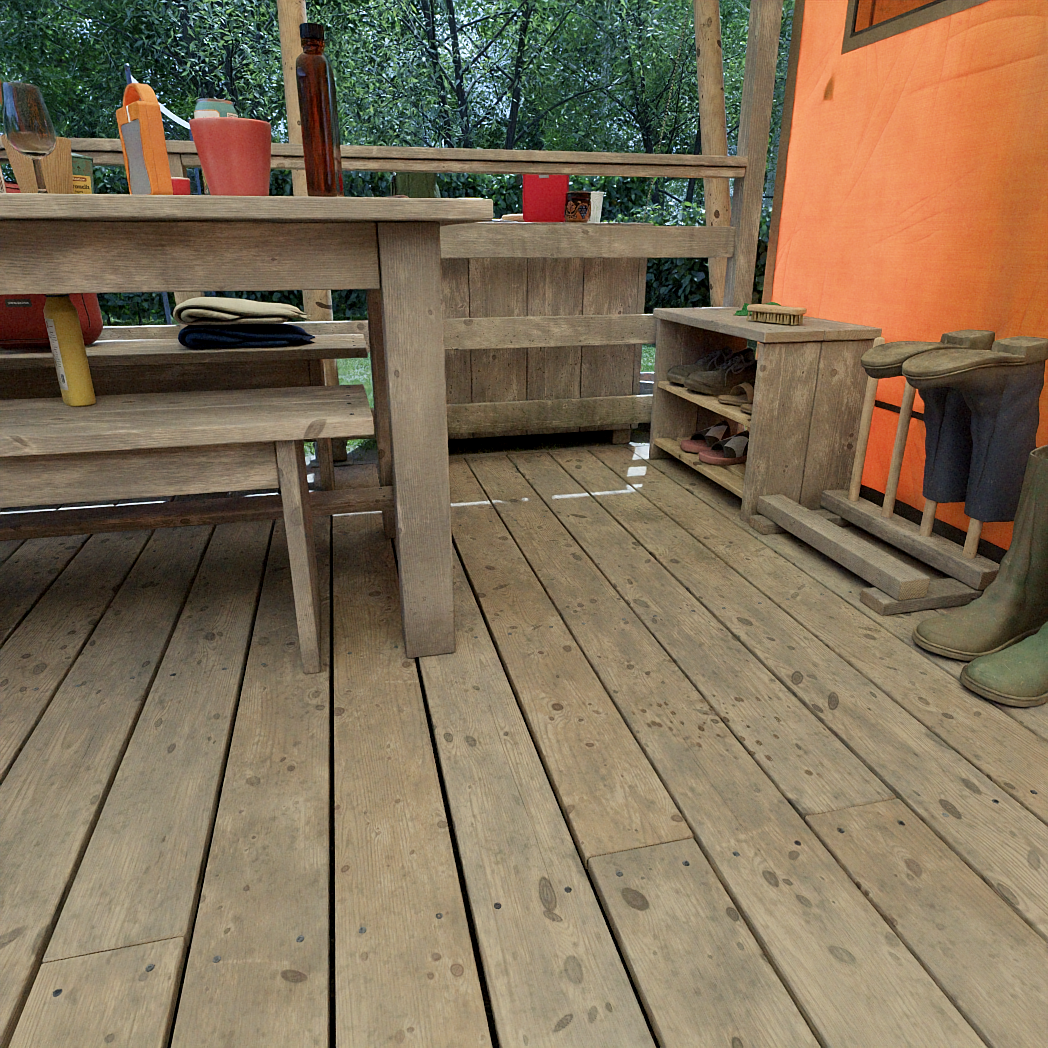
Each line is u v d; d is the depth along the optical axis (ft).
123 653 4.429
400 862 2.938
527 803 3.247
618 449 8.762
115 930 2.648
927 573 5.492
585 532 6.268
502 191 21.629
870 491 6.923
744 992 2.429
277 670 4.252
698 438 7.899
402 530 4.076
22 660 4.356
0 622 4.790
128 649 4.472
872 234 6.616
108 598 5.112
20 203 3.022
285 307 6.601
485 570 5.542
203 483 3.753
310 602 4.062
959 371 4.405
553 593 5.180
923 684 4.118
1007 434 4.743
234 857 2.962
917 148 6.033
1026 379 4.611
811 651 4.447
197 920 2.688
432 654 4.391
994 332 4.977
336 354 6.202
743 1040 2.283
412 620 4.281
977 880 2.856
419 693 4.037
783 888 2.819
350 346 6.273
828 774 3.423
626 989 2.440
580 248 7.563
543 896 2.786
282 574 5.478
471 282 7.869
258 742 3.642
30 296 5.722
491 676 4.194
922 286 6.103
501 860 2.948
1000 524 5.564
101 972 2.496
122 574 5.480
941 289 5.913
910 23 5.991
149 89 3.212
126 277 3.430
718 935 2.628
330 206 3.293
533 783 3.367
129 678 4.176
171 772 3.436
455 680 4.154
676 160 7.378
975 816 3.172
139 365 5.999
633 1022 2.337
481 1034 2.301
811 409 6.237
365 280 3.678
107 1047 2.264
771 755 3.549
